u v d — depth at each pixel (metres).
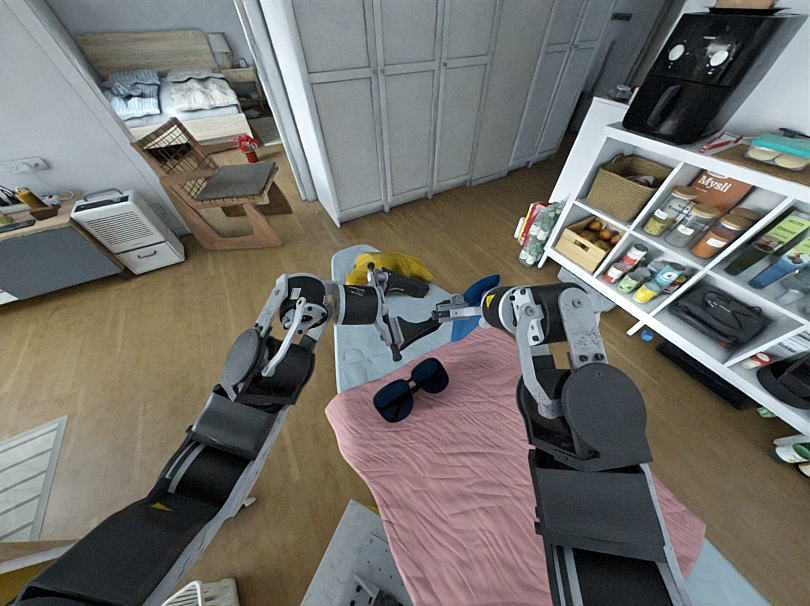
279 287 0.307
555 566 0.199
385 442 0.434
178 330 1.618
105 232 1.666
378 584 0.600
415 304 0.627
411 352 0.544
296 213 2.468
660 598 0.170
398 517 0.373
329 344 1.560
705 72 0.964
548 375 0.233
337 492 1.102
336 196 2.106
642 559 0.189
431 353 0.541
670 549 0.178
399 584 0.600
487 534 0.362
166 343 1.558
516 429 0.448
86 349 1.530
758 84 1.033
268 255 2.077
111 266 1.754
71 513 1.056
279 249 2.125
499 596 0.326
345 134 1.851
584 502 0.188
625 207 1.373
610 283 1.609
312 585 0.605
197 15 3.771
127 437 1.233
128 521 0.192
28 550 0.443
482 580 0.334
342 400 0.475
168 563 0.186
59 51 1.397
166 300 1.772
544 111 2.662
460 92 2.080
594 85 3.517
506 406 0.473
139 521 0.195
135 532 0.188
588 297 0.218
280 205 2.389
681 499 1.095
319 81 1.576
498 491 0.393
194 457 0.279
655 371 1.461
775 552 0.996
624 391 0.196
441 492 0.391
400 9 1.560
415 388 0.484
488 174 2.854
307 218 2.415
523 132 2.703
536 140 2.879
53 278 1.644
